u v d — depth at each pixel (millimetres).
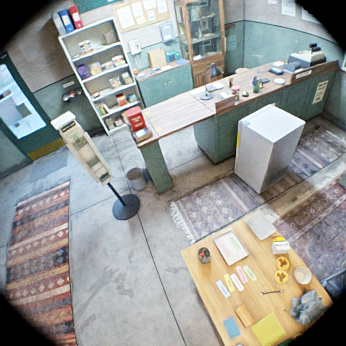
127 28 2868
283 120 1759
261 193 2226
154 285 1791
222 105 1925
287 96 2263
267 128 1727
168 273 1845
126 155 3228
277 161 1893
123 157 3208
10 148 3339
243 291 1006
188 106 2150
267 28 3076
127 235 2219
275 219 1978
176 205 2361
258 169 1986
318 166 2293
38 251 2281
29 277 2048
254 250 1146
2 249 2399
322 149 2458
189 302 1632
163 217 2285
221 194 2332
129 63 3015
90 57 2944
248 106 2115
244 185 2350
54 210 2710
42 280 2002
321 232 1763
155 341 1458
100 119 3464
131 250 2084
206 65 3465
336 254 1582
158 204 2425
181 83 3481
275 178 2173
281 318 866
